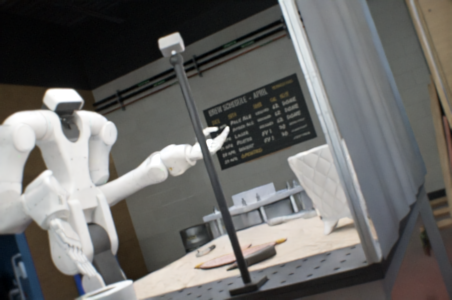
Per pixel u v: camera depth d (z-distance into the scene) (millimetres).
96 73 8409
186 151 1969
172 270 1686
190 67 7671
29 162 6707
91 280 1830
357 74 1242
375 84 1441
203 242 7405
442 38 1664
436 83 3973
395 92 2013
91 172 2116
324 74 897
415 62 6612
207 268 1420
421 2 1680
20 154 1686
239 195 2709
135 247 8180
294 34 897
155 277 1650
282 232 1725
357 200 874
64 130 1871
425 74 6576
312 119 7148
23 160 1706
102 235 1901
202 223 7711
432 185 6624
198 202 7866
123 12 8156
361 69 1384
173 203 8025
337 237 1253
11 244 9306
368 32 1762
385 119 1417
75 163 1878
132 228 8269
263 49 7347
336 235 1288
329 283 902
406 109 6687
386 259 927
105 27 8295
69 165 1851
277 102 7299
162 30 7920
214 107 7657
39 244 6420
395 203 1202
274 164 7388
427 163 6631
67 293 6578
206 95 7713
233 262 1378
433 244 2048
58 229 1263
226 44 7436
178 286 1314
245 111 7482
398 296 3207
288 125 7260
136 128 8191
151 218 8187
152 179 2017
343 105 945
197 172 7842
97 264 1833
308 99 7152
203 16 7656
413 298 3073
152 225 8188
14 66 7014
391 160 1288
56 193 1371
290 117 7242
